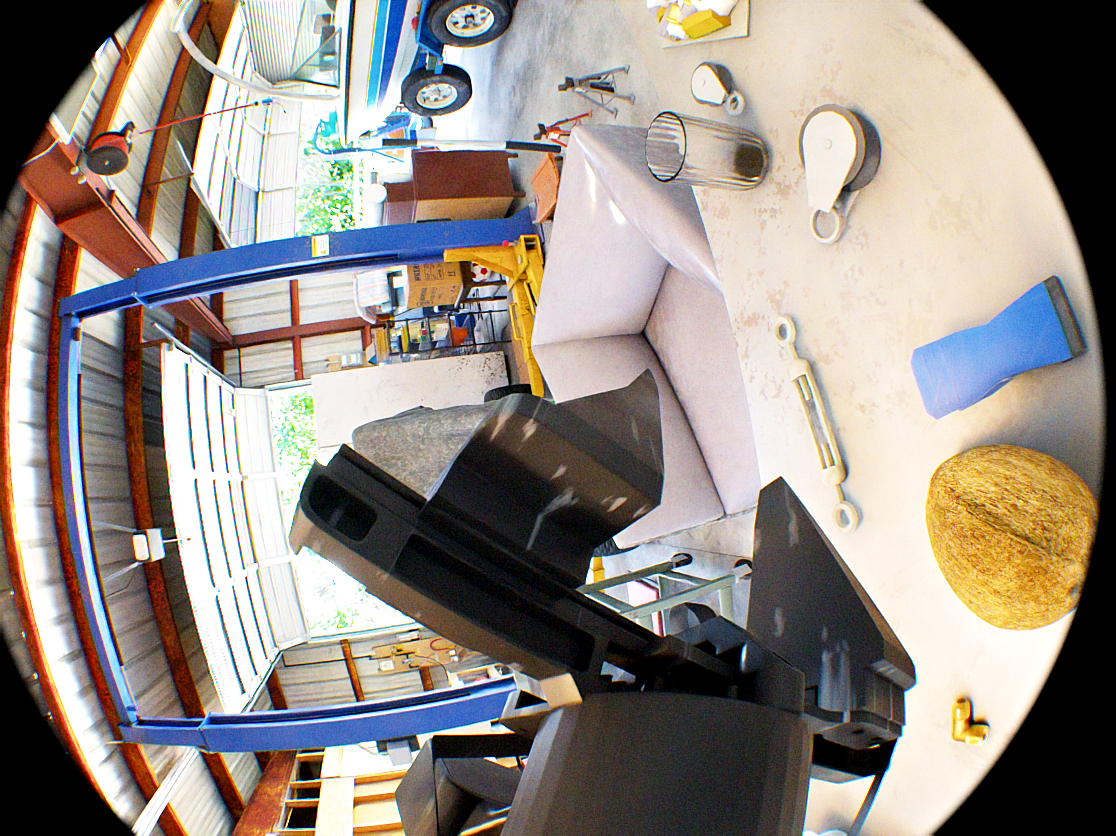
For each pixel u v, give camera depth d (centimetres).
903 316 29.1
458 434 265.0
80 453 238.0
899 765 28.0
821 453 38.4
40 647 178.7
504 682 312.4
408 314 599.4
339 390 399.6
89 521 235.6
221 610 428.2
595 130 97.0
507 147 197.7
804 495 42.0
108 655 223.1
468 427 257.8
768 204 40.2
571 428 7.6
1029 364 16.9
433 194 322.0
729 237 46.5
